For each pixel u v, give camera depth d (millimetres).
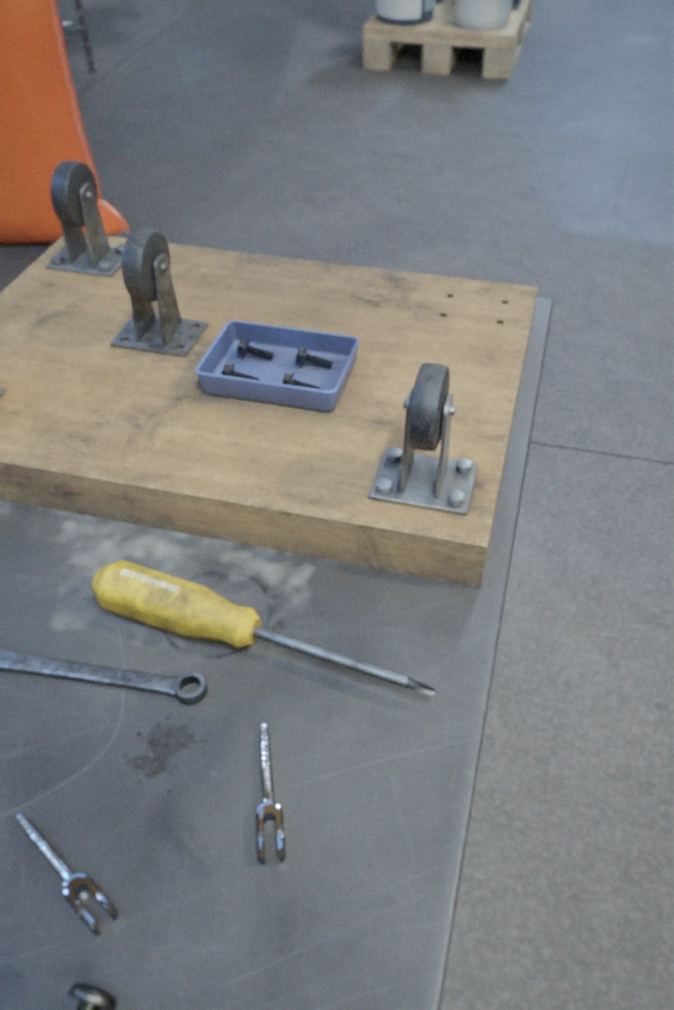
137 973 361
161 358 628
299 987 357
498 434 561
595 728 1191
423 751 434
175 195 2456
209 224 2323
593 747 1170
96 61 3323
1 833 405
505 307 676
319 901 381
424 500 511
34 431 567
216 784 422
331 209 2386
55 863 388
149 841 402
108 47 3448
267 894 384
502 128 2806
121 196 2452
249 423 571
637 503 1518
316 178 2536
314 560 530
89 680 462
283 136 2772
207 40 3513
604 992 954
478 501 515
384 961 363
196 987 357
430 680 465
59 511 563
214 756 433
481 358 625
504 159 2625
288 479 530
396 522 502
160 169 2588
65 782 424
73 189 679
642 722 1198
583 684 1244
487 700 457
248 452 550
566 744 1174
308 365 615
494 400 588
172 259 737
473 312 671
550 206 2387
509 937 995
